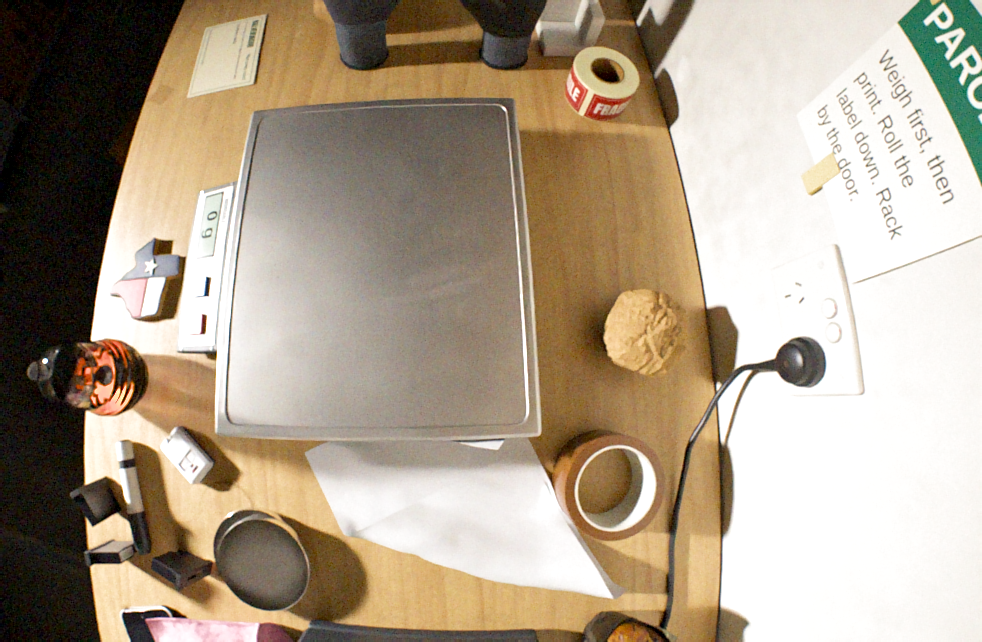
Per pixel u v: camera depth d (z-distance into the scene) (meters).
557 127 0.464
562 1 0.451
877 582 0.171
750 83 0.314
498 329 0.348
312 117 0.395
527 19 0.404
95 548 0.305
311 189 0.376
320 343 0.342
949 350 0.150
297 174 0.379
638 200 0.444
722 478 0.375
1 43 1.265
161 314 0.402
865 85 0.191
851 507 0.210
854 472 0.213
